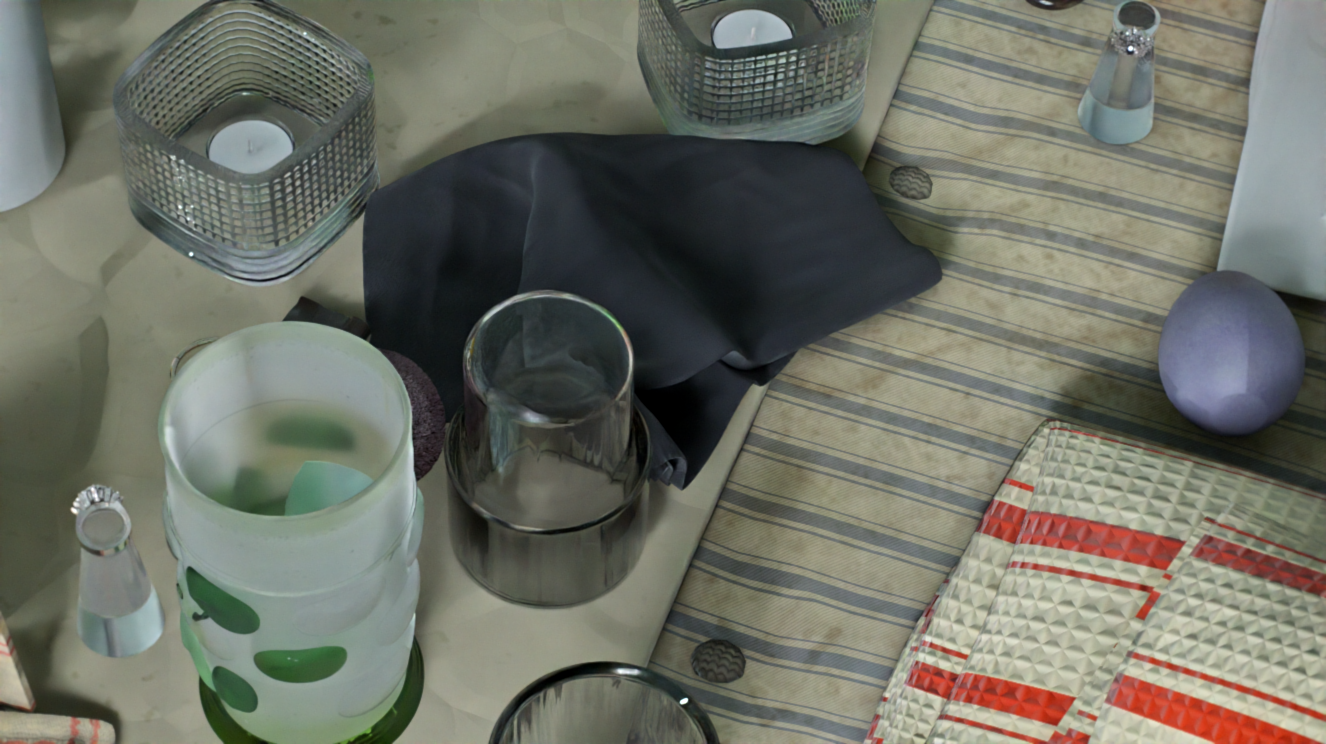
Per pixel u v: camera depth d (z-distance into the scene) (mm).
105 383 1288
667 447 1229
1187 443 1290
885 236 1348
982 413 1297
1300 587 1095
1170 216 1366
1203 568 1113
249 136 1336
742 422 1287
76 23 1414
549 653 1214
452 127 1382
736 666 1226
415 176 1335
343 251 1336
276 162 1327
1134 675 1093
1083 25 1437
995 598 1198
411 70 1403
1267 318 1258
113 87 1391
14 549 1236
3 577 1228
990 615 1191
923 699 1177
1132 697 1090
